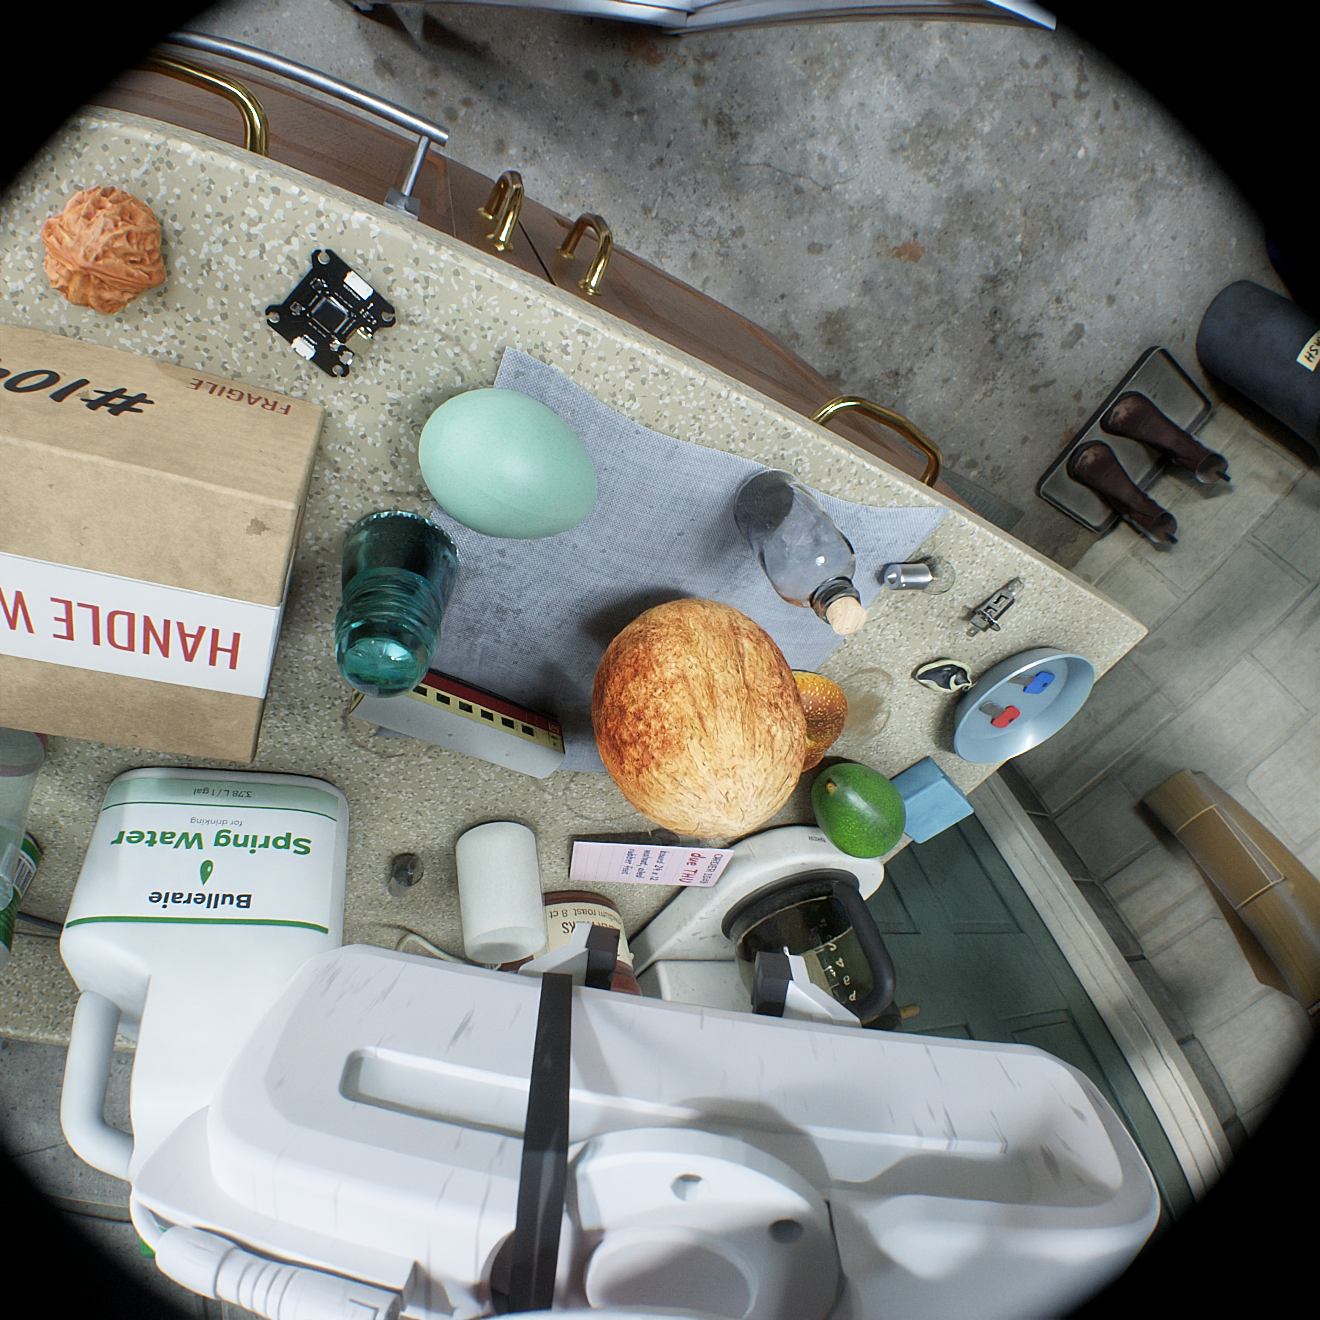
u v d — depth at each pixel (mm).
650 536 356
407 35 789
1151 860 1470
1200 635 1477
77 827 413
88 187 199
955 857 1441
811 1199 108
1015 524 1640
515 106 880
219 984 312
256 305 243
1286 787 1253
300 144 439
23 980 455
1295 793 1234
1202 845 1262
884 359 1272
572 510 279
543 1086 125
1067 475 1565
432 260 247
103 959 308
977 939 1256
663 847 528
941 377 1323
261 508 214
